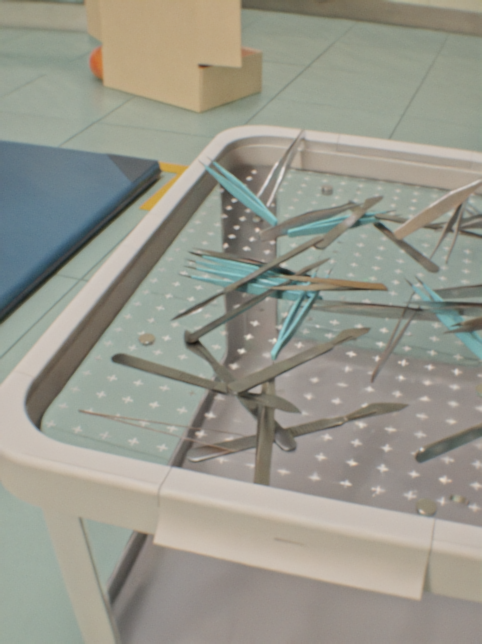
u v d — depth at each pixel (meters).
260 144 0.882
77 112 1.748
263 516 0.415
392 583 0.406
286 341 0.597
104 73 1.885
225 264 0.691
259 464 0.478
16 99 1.827
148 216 0.696
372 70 2.070
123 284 0.633
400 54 2.222
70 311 0.569
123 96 1.843
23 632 0.660
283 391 0.556
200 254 0.702
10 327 1.042
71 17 2.362
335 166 0.869
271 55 2.164
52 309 1.080
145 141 1.601
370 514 0.416
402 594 0.403
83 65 2.063
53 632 0.661
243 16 2.571
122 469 0.439
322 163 0.871
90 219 1.241
